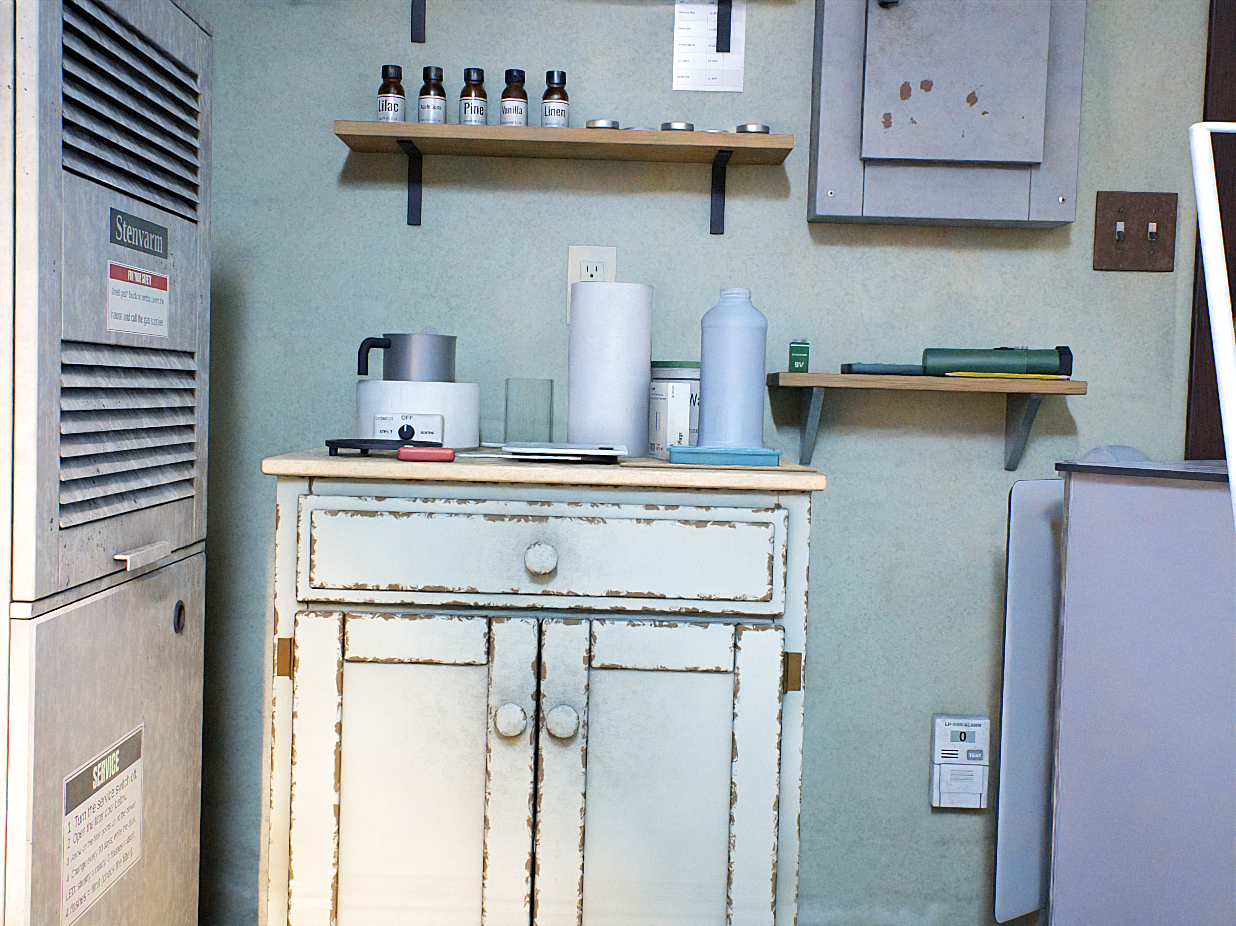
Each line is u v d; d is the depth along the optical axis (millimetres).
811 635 2136
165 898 1463
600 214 2105
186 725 1514
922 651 2137
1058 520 1935
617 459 1716
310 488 1648
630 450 1915
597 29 2092
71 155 1163
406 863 1657
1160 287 2112
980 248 2109
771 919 1652
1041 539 1911
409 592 1639
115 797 1300
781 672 1640
